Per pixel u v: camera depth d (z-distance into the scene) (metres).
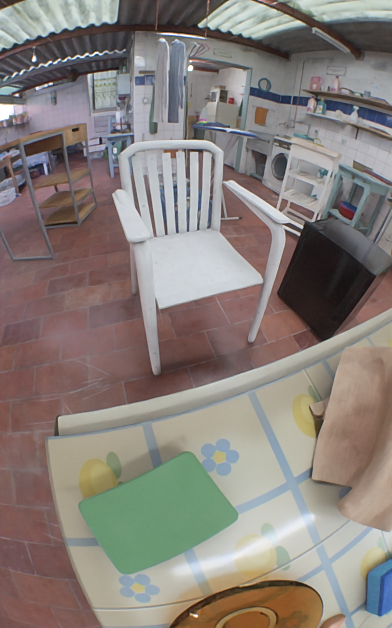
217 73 3.697
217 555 0.095
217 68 3.511
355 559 0.067
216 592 0.069
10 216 2.220
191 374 0.993
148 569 0.083
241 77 3.060
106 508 0.099
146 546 0.083
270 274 0.803
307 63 1.619
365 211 2.056
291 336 1.164
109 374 0.961
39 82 2.604
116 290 1.329
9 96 2.297
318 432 0.166
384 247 1.939
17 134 3.124
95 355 1.022
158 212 0.918
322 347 0.267
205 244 0.975
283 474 0.142
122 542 0.083
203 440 0.164
